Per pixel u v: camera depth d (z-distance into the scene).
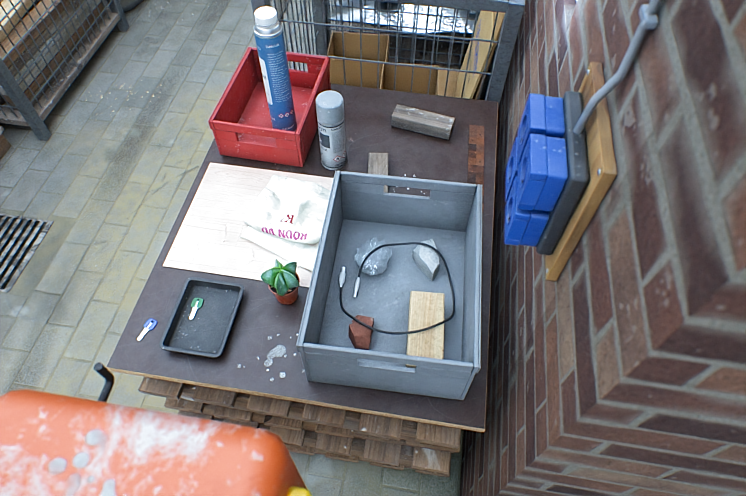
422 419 0.981
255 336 1.074
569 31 0.909
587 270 0.642
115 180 2.119
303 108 1.444
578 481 0.819
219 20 2.753
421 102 1.482
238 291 1.124
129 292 1.828
